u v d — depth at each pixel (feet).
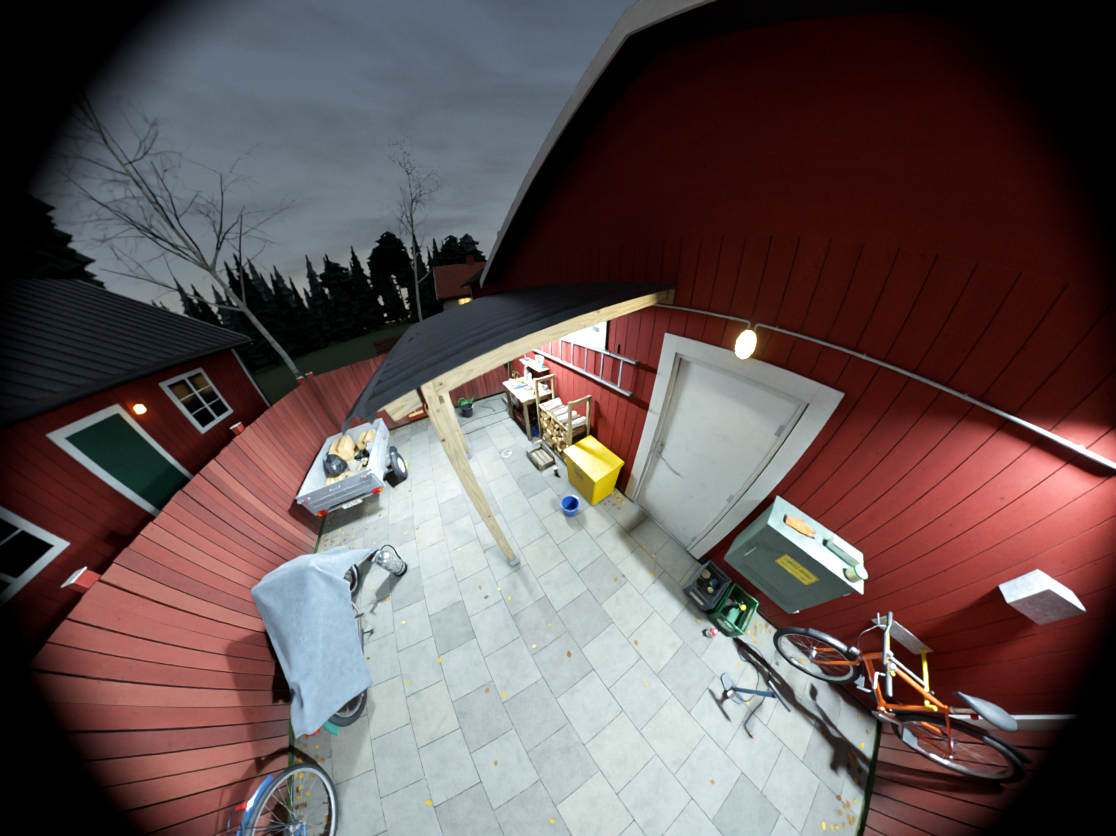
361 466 8.209
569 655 4.302
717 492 5.143
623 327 6.060
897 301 1.196
